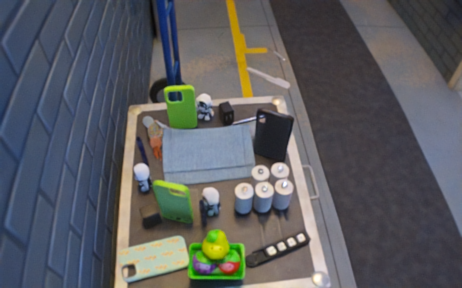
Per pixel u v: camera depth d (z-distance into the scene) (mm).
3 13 443
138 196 851
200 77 1938
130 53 1404
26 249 488
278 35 2202
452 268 1302
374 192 1520
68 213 672
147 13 1914
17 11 489
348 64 2045
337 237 1396
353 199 1497
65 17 698
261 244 788
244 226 813
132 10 1467
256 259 754
